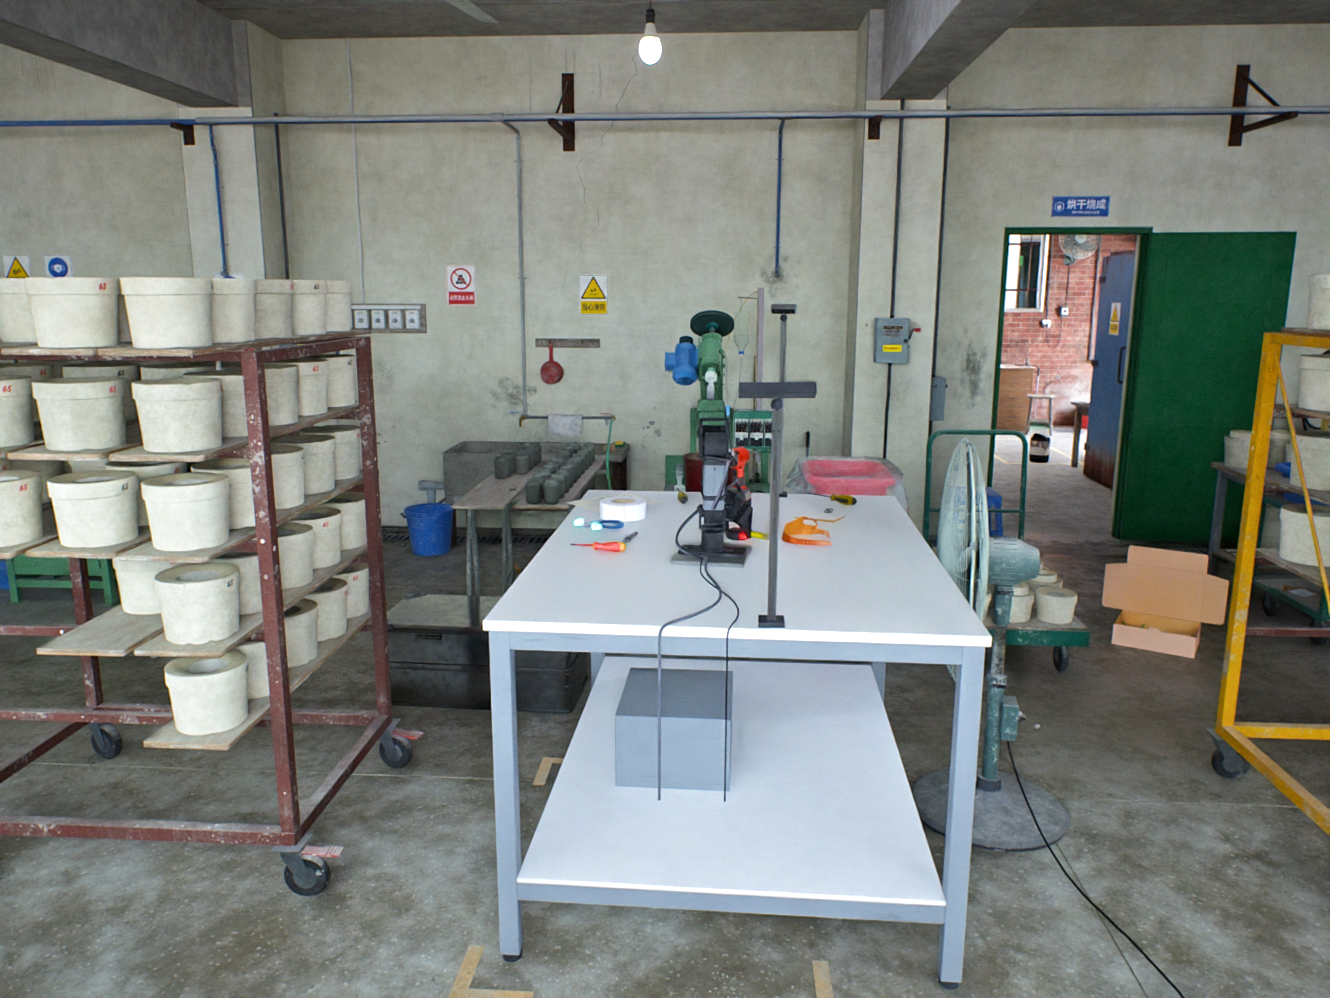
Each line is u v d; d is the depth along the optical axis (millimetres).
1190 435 6432
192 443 2358
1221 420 6385
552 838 2606
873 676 3698
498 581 5683
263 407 2477
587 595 2480
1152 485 6530
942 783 3301
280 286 2754
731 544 2976
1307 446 3053
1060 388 12135
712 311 5117
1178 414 6418
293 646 2950
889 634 2212
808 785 2886
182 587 2418
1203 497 6496
